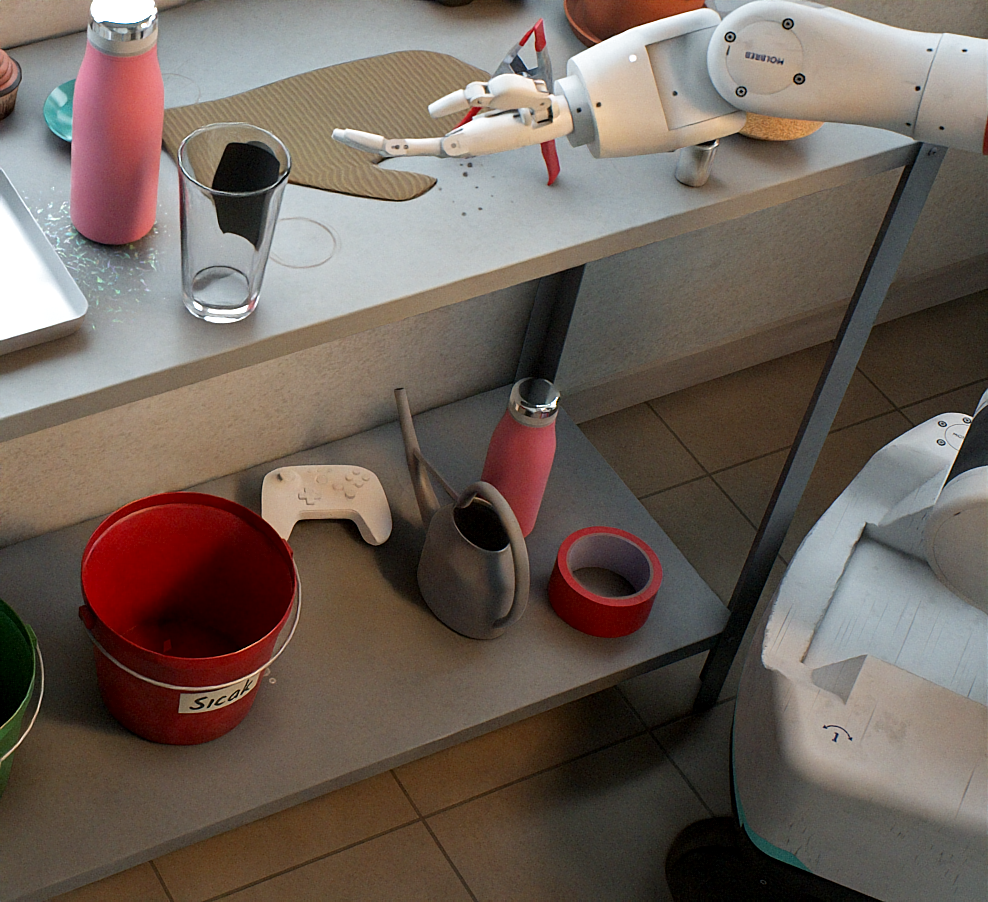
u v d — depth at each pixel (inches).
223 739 89.86
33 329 66.58
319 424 101.81
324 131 73.56
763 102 61.91
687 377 111.99
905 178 77.29
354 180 71.82
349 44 77.28
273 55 76.71
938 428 90.66
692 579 96.56
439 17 78.55
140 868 91.69
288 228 70.24
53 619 94.03
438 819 93.79
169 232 69.95
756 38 61.70
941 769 78.65
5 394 64.66
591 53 64.16
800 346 114.60
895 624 87.14
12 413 64.11
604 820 93.99
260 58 76.57
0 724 89.04
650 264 104.15
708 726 97.63
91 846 86.10
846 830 79.69
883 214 109.78
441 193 71.66
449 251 69.65
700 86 63.28
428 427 102.68
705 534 105.62
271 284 68.34
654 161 73.11
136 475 98.53
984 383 113.45
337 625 94.21
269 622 89.85
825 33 60.97
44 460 94.92
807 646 85.23
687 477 108.23
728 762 96.29
